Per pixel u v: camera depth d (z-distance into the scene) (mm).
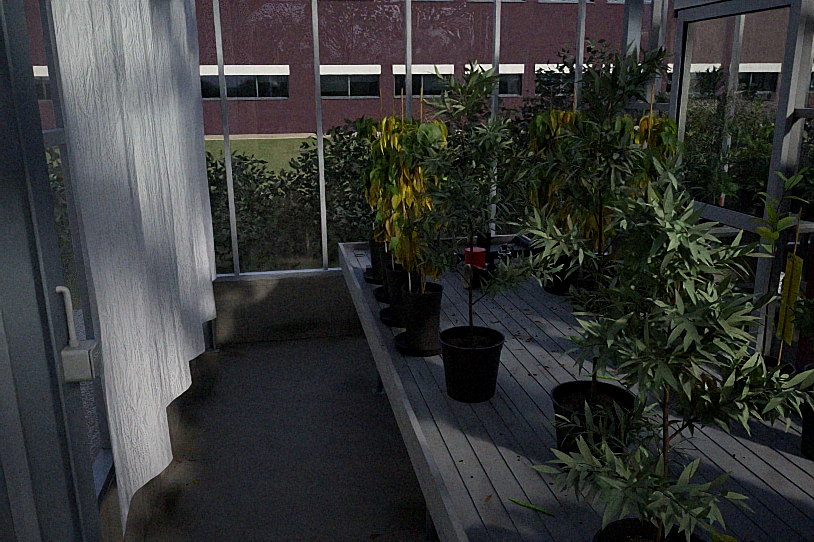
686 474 986
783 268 5389
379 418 3631
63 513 1649
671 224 975
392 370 2245
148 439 1986
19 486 1599
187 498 2936
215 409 3751
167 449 2078
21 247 1476
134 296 1889
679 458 1783
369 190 3313
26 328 1521
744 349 987
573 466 945
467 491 1653
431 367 2379
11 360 1530
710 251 945
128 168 1835
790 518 1532
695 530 1494
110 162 1763
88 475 1662
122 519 1788
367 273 3522
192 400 3863
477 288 3310
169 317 2407
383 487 3003
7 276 1486
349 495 2946
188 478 3087
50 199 1506
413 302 2452
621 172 1497
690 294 950
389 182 2668
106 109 1735
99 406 2348
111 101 1755
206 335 4600
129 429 1911
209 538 2672
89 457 1679
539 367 2371
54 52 1472
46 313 1521
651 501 930
